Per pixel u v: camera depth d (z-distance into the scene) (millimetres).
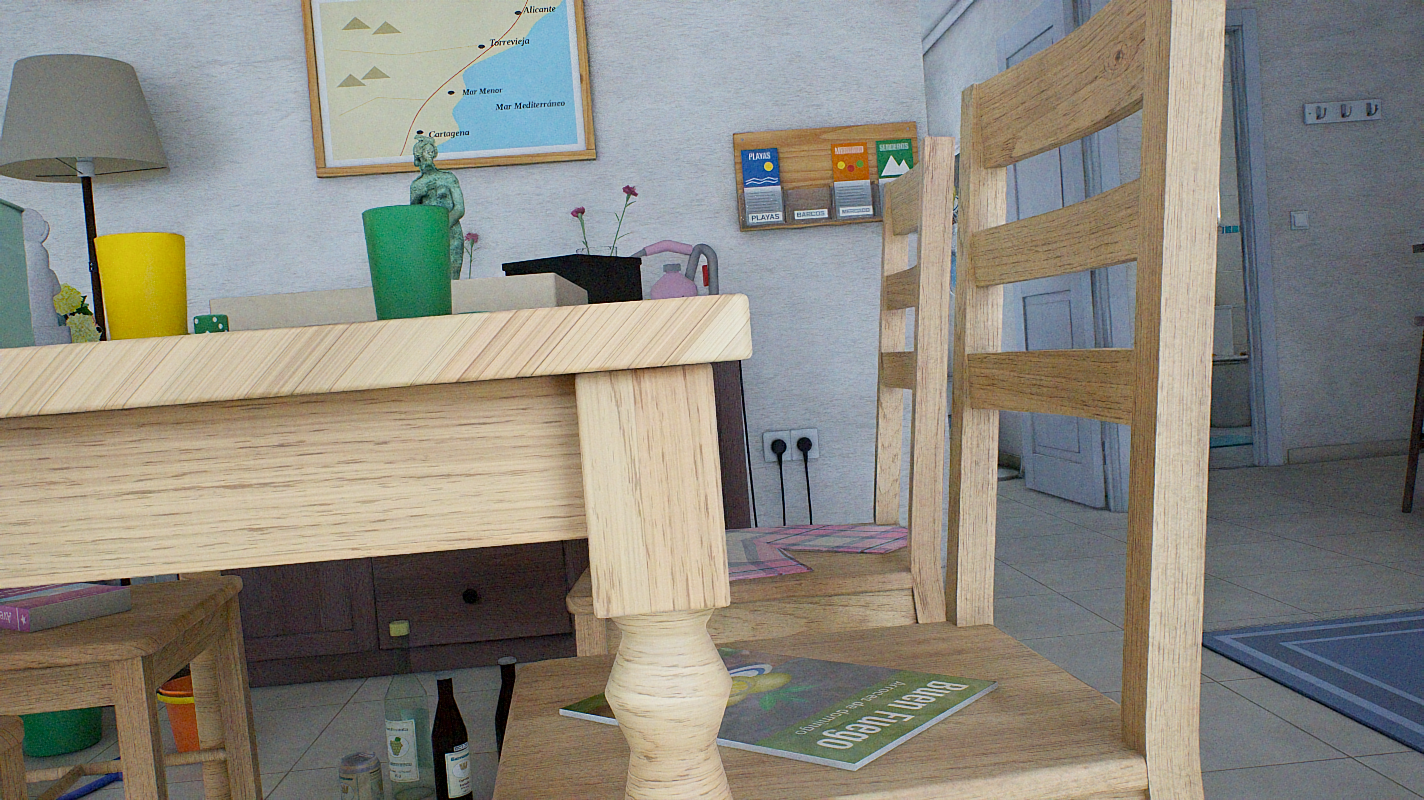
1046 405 963
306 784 2188
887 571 1400
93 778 2320
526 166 3294
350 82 3242
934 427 1381
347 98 3243
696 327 539
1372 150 5553
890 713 853
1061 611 3060
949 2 6480
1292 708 2183
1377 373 5591
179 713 2407
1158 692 741
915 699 881
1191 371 737
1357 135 5546
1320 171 5541
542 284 990
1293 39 5512
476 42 3259
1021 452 5837
